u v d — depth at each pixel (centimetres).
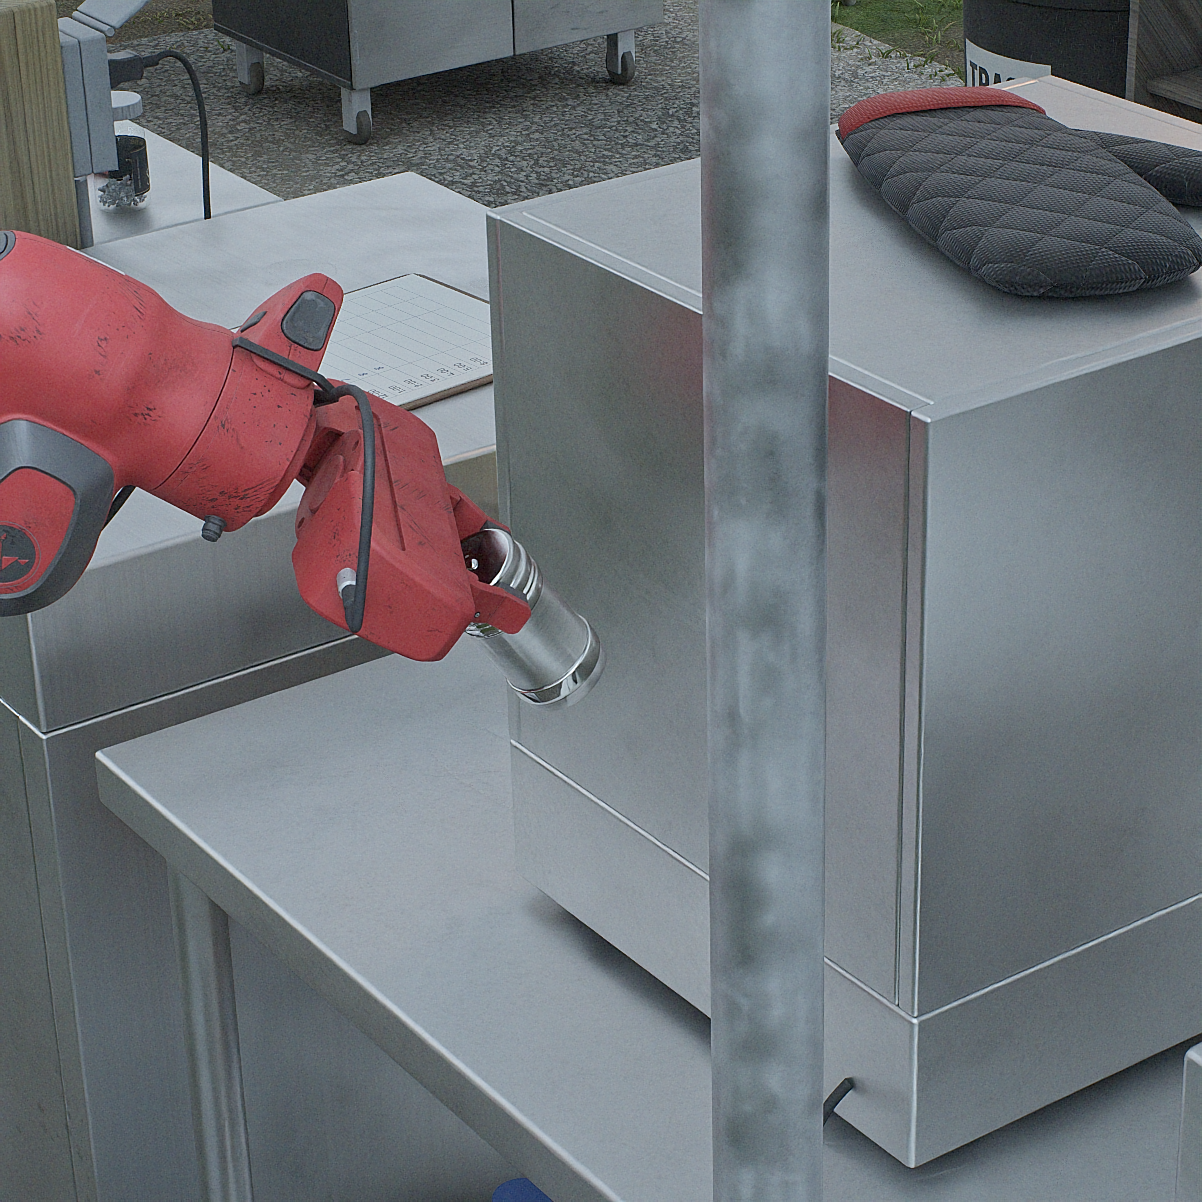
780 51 109.9
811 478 117.9
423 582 145.5
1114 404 146.8
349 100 592.0
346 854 190.7
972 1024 157.0
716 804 124.9
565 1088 167.9
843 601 149.4
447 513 154.5
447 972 178.5
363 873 188.6
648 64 639.8
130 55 268.0
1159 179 164.3
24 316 142.3
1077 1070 163.4
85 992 220.4
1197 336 148.5
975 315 151.3
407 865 189.3
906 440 141.8
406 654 147.1
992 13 485.9
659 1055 170.5
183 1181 231.9
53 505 145.2
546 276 163.9
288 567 217.5
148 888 220.4
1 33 256.3
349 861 189.9
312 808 195.9
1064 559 148.6
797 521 118.2
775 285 113.7
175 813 195.8
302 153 592.6
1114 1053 164.7
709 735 124.2
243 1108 214.3
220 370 146.5
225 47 659.3
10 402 144.0
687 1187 159.8
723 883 126.0
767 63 110.0
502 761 200.7
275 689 220.7
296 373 148.9
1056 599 149.3
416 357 238.8
